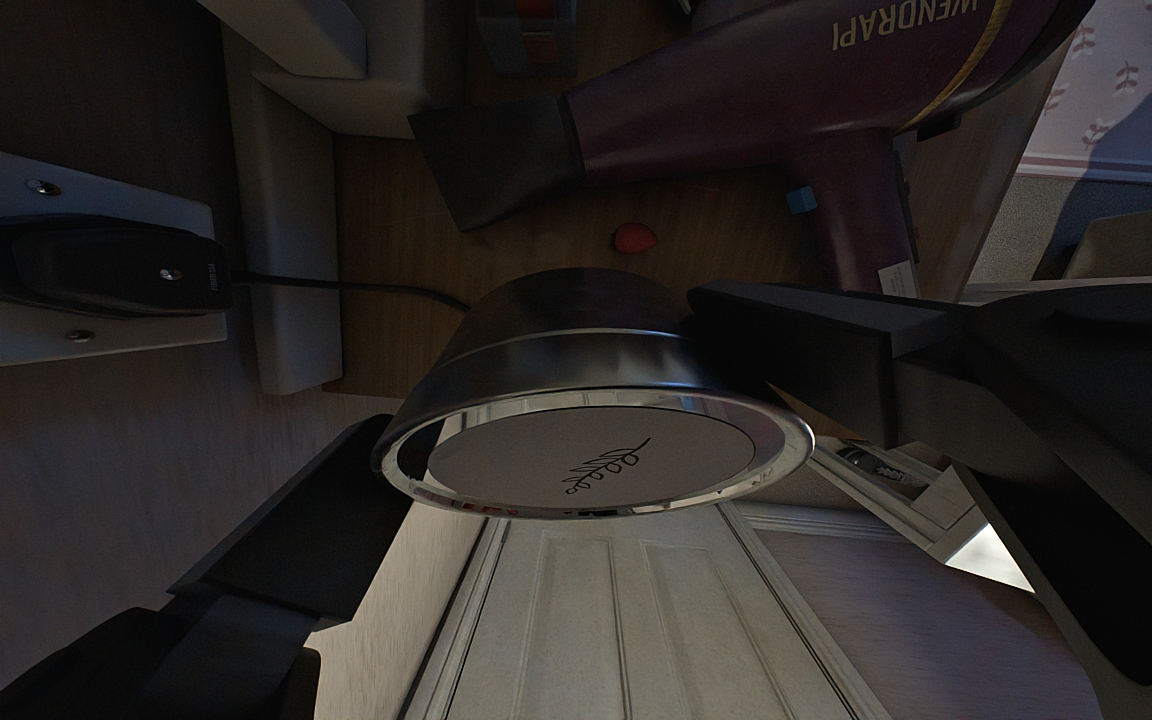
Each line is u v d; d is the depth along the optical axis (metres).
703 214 0.185
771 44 0.106
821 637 0.647
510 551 0.812
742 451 0.051
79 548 0.128
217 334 0.138
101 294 0.088
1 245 0.079
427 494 0.061
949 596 0.784
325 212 0.183
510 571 0.754
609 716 0.508
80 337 0.099
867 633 0.673
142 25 0.125
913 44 0.103
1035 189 0.833
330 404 0.253
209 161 0.152
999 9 0.098
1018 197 0.839
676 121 0.121
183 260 0.105
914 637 0.673
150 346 0.117
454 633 0.598
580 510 0.079
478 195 0.150
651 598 0.714
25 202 0.087
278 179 0.153
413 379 0.217
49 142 0.108
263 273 0.158
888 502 0.358
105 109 0.119
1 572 0.111
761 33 0.106
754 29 0.107
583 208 0.186
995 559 0.291
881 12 0.099
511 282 0.071
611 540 0.880
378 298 0.204
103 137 0.119
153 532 0.152
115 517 0.138
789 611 0.704
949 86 0.115
